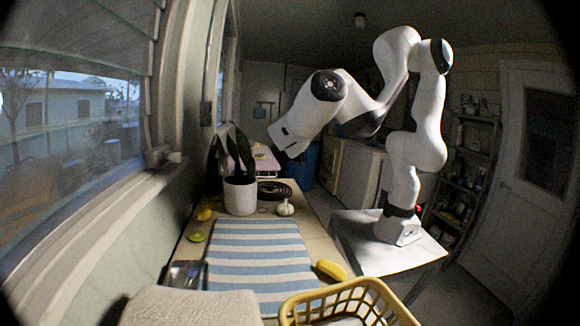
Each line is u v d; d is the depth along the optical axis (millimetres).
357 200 2081
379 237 532
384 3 904
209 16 563
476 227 884
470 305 469
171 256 364
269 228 506
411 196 461
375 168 1860
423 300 767
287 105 3469
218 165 741
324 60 2844
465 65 971
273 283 310
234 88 2029
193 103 580
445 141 1406
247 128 3576
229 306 141
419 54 372
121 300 135
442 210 1268
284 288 298
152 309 107
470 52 852
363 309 239
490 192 793
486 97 806
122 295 142
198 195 686
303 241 468
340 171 2614
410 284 971
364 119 333
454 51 1057
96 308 79
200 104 662
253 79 3338
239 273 328
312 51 2463
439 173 1326
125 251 189
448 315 519
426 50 341
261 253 400
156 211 323
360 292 284
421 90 430
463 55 956
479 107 872
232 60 1610
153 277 253
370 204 1989
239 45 2059
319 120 328
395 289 967
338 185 2609
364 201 1956
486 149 872
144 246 251
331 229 724
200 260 331
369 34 1538
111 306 108
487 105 812
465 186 992
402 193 476
